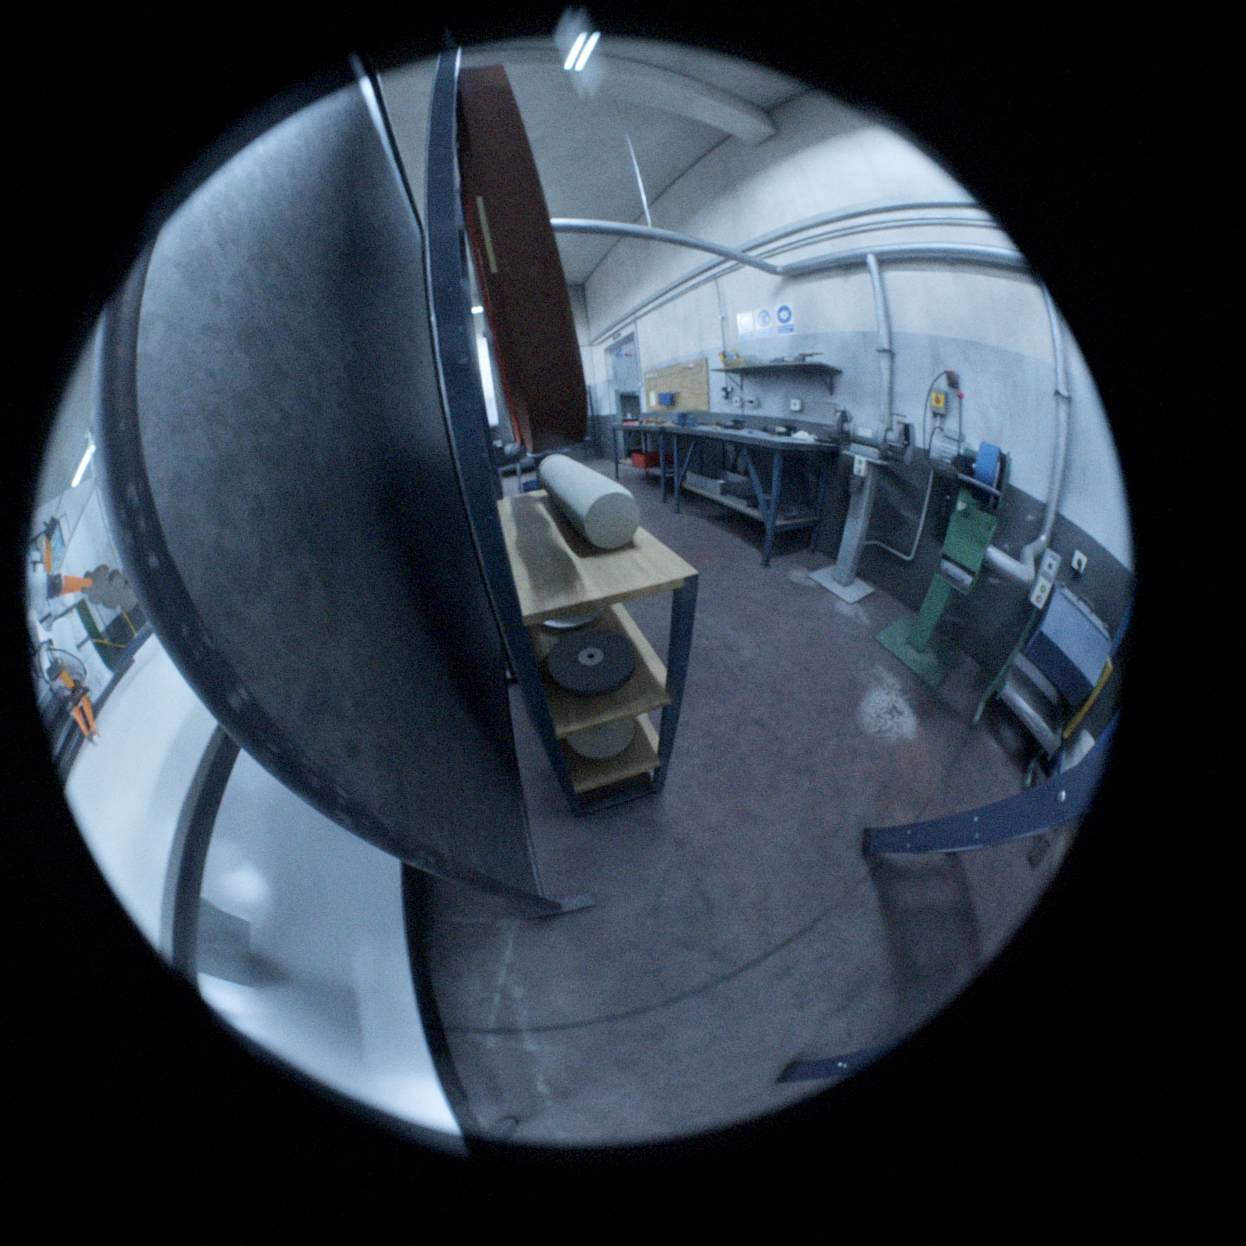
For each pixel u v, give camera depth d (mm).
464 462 297
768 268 1182
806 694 1045
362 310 229
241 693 78
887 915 244
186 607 55
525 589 465
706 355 2563
